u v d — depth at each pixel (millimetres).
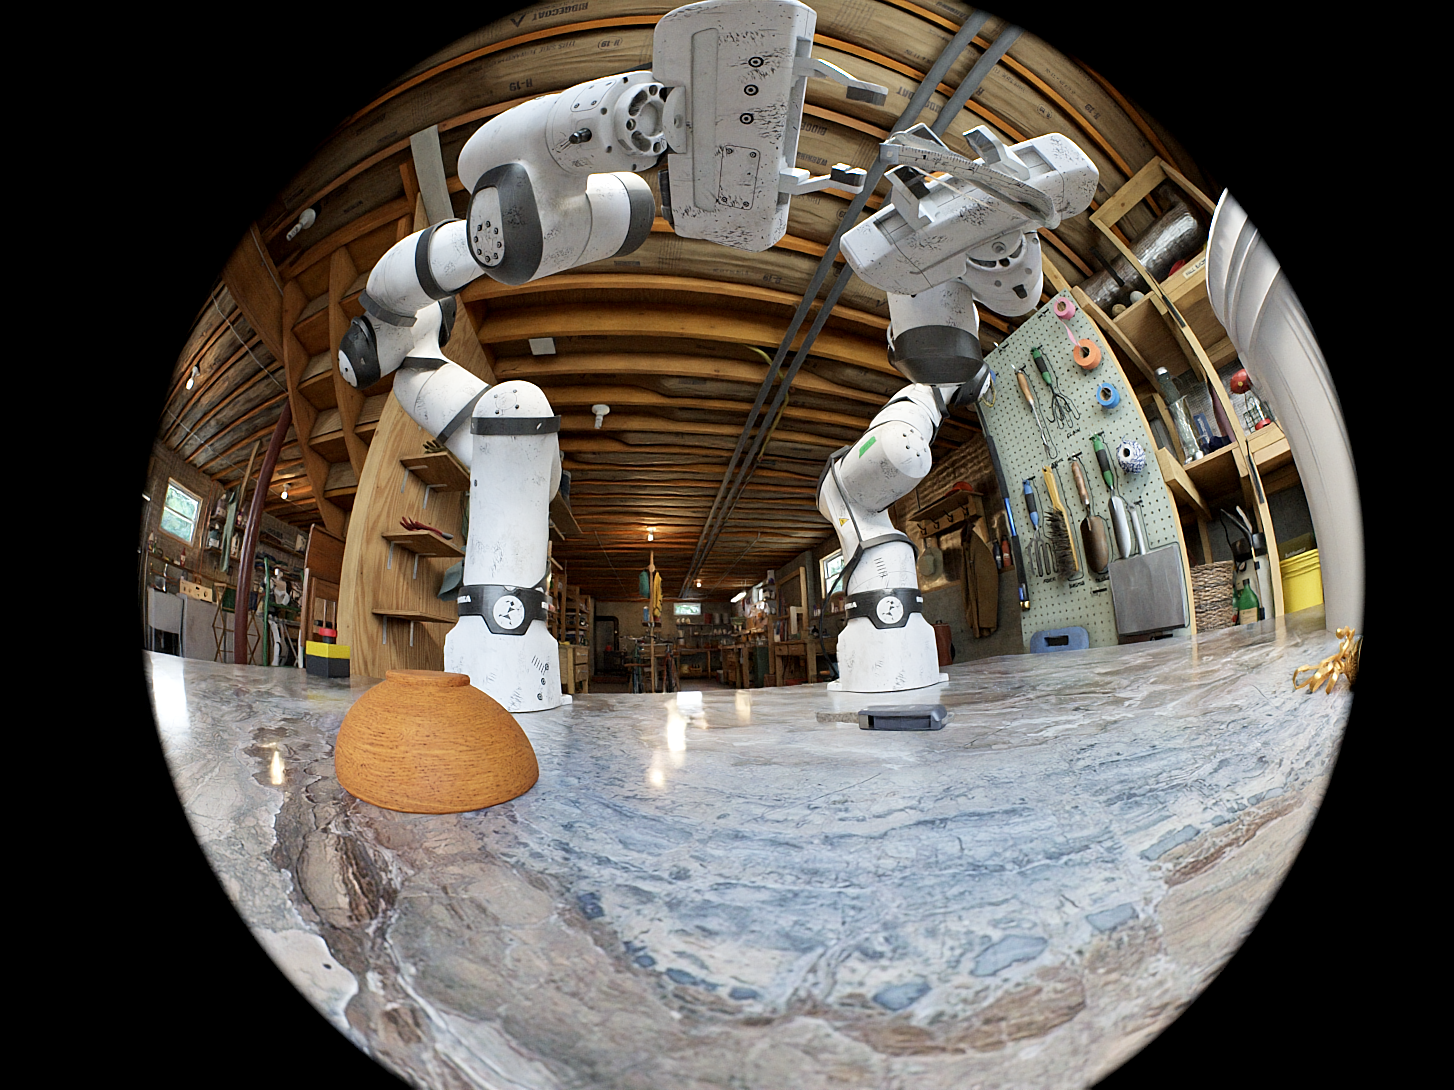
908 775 160
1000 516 2340
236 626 470
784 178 134
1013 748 163
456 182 484
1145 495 600
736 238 182
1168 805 51
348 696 245
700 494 3599
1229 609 481
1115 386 625
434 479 1124
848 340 1832
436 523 1259
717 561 6457
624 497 3545
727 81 69
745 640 8454
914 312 292
